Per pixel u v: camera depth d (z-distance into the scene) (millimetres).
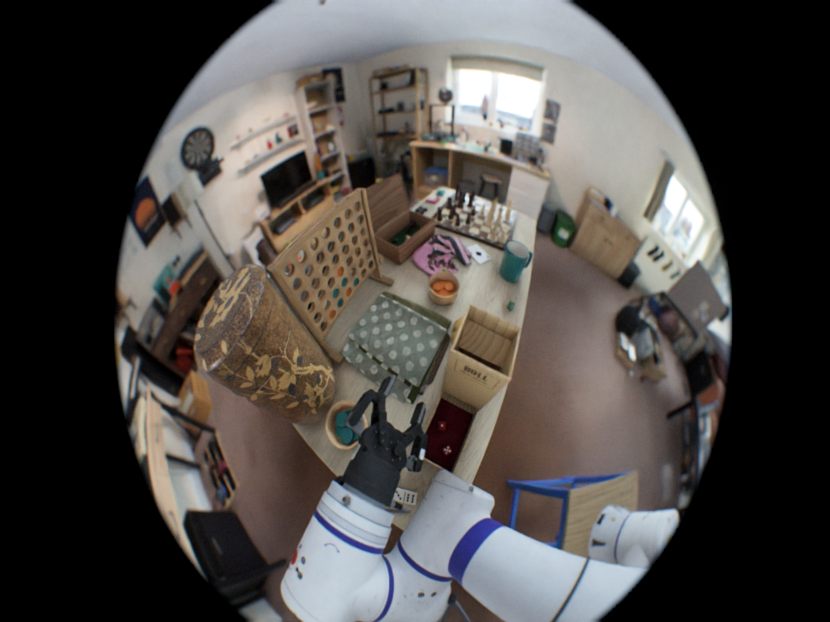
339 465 314
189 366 1006
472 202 846
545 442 911
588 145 1157
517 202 1798
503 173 2113
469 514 166
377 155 2544
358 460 198
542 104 1178
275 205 1677
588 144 1149
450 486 195
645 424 753
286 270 1267
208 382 1060
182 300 822
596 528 237
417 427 283
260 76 635
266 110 1034
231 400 1014
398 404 387
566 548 247
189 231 844
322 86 1394
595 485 333
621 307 1322
